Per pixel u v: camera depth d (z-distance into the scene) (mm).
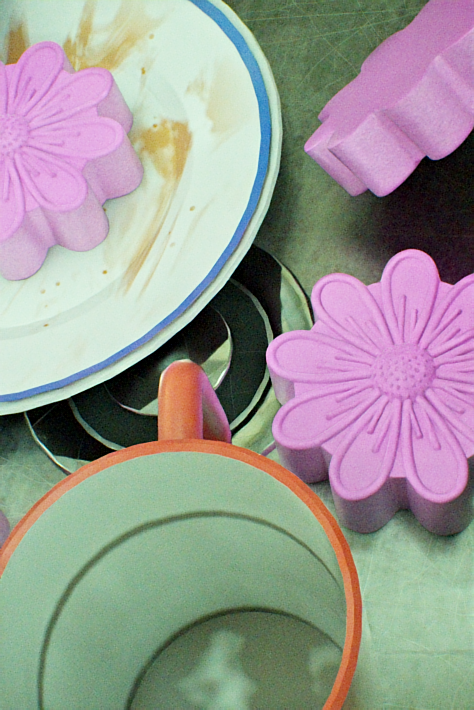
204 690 362
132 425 410
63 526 306
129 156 435
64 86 445
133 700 364
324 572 318
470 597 366
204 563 347
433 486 362
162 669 367
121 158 432
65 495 299
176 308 407
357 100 408
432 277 391
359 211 432
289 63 466
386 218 429
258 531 326
